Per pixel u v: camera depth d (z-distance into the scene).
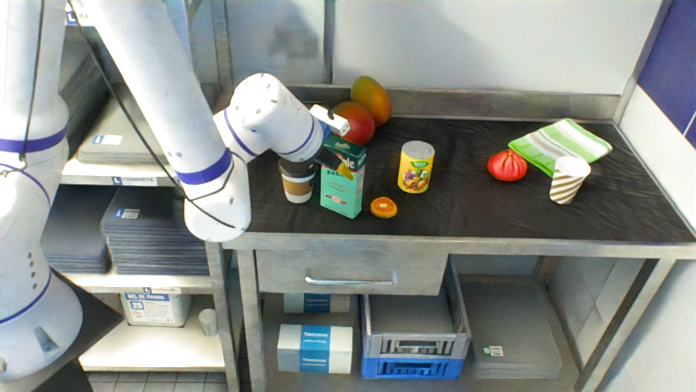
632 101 1.630
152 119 0.752
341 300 1.853
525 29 1.501
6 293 0.796
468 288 1.907
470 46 1.530
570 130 1.548
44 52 0.799
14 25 0.751
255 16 1.465
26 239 0.806
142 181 1.254
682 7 1.416
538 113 1.624
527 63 1.565
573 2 1.455
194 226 0.842
